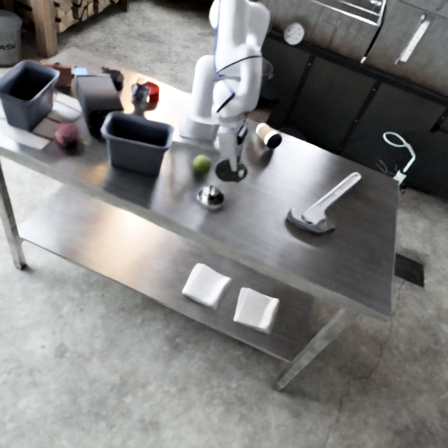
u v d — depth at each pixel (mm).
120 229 1924
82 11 3339
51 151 1265
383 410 1845
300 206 1350
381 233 1349
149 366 1745
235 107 1079
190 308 1727
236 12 1015
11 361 1637
